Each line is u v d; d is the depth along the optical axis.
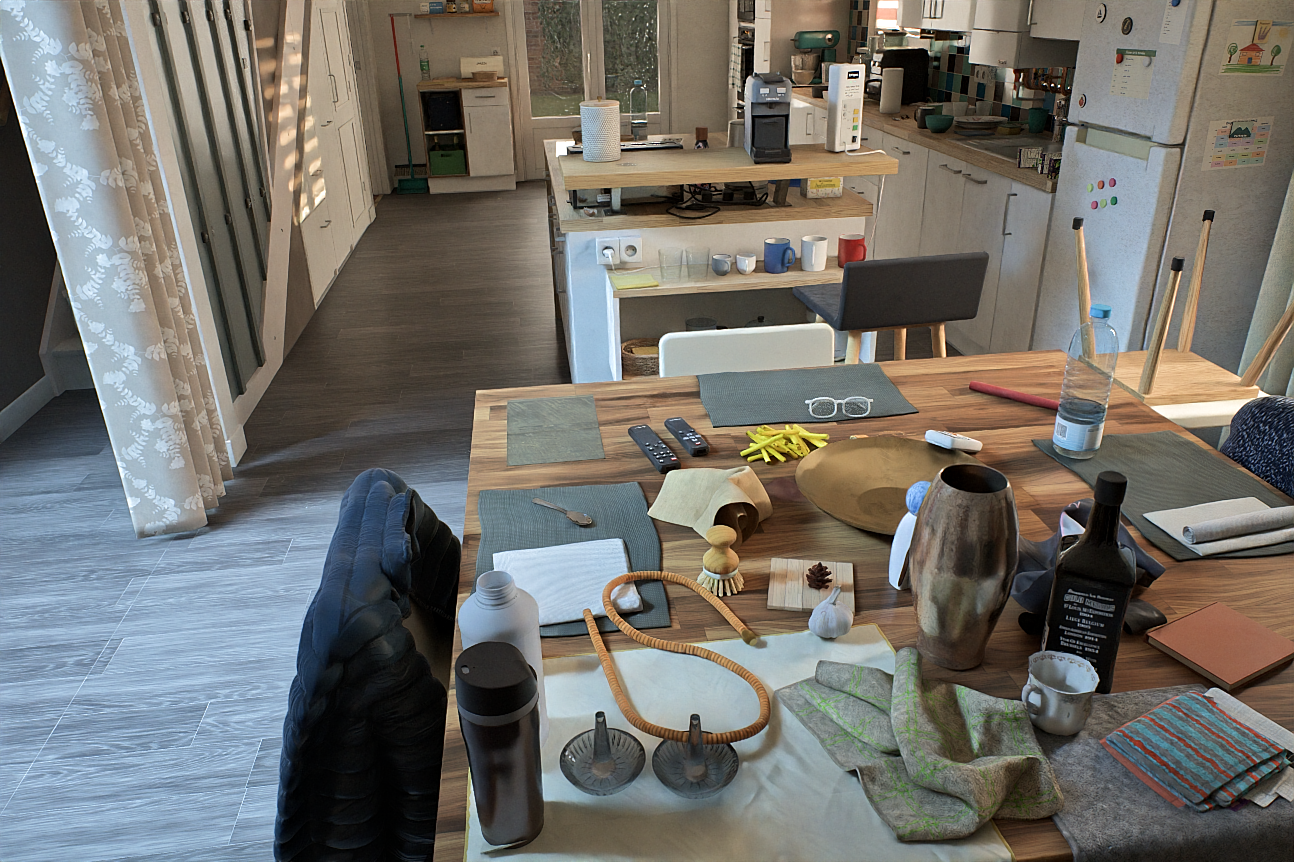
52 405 4.042
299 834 1.286
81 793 2.043
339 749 1.262
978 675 1.179
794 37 6.881
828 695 1.125
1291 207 2.791
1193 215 2.838
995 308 3.868
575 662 1.219
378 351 4.562
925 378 2.072
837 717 1.091
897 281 2.450
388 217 7.354
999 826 0.967
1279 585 1.337
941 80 5.543
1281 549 1.415
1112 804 0.984
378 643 1.259
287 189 4.780
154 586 2.764
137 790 2.047
